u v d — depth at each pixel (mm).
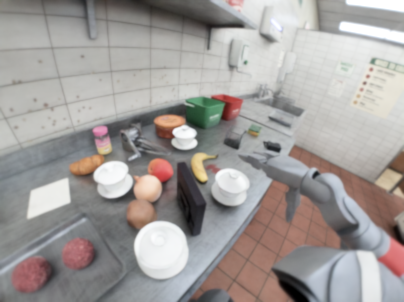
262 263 1073
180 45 746
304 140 2768
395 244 160
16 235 258
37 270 189
